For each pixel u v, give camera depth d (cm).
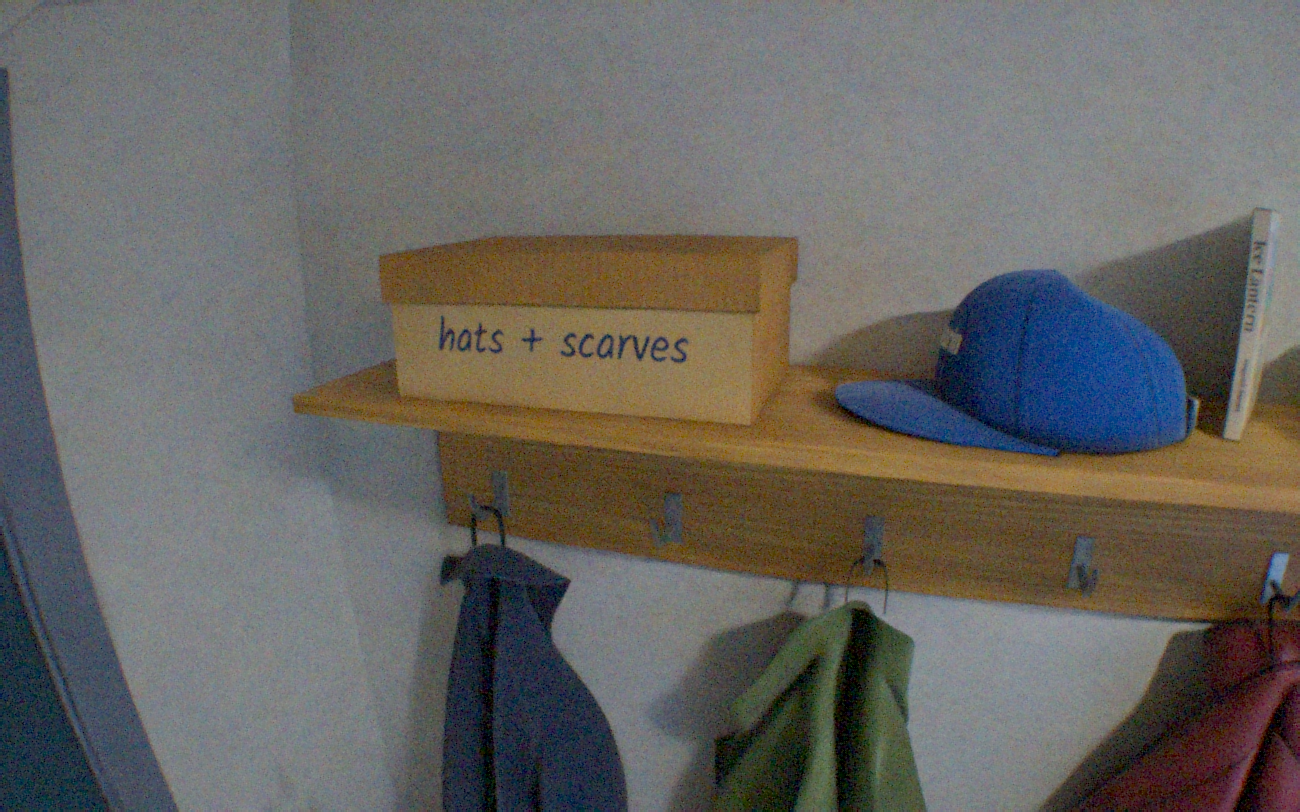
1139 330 45.3
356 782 102.4
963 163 60.6
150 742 68.5
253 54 74.9
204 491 76.1
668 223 71.1
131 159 62.8
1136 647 66.3
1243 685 54.9
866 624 69.4
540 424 54.8
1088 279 59.6
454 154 76.5
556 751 83.6
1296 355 54.3
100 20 56.1
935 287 64.5
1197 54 50.8
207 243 73.5
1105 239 58.2
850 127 63.0
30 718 55.3
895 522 69.8
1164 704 66.7
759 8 62.5
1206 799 54.9
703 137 67.6
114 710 62.9
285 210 83.8
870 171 63.5
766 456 49.7
